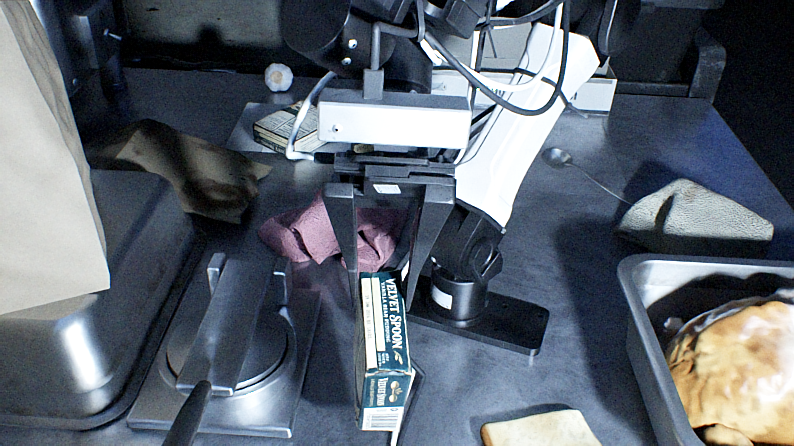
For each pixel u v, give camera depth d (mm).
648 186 1003
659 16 1204
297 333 703
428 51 467
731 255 837
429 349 714
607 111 1190
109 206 730
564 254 859
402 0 447
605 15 642
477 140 674
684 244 830
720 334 581
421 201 469
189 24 2121
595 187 995
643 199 905
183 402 618
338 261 829
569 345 727
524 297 788
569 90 681
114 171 789
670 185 887
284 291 724
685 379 598
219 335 635
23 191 548
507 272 825
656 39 1234
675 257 697
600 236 894
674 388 552
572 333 743
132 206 732
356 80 490
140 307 693
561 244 876
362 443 615
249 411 619
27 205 552
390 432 626
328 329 732
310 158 489
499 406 656
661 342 731
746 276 696
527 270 830
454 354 710
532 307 759
